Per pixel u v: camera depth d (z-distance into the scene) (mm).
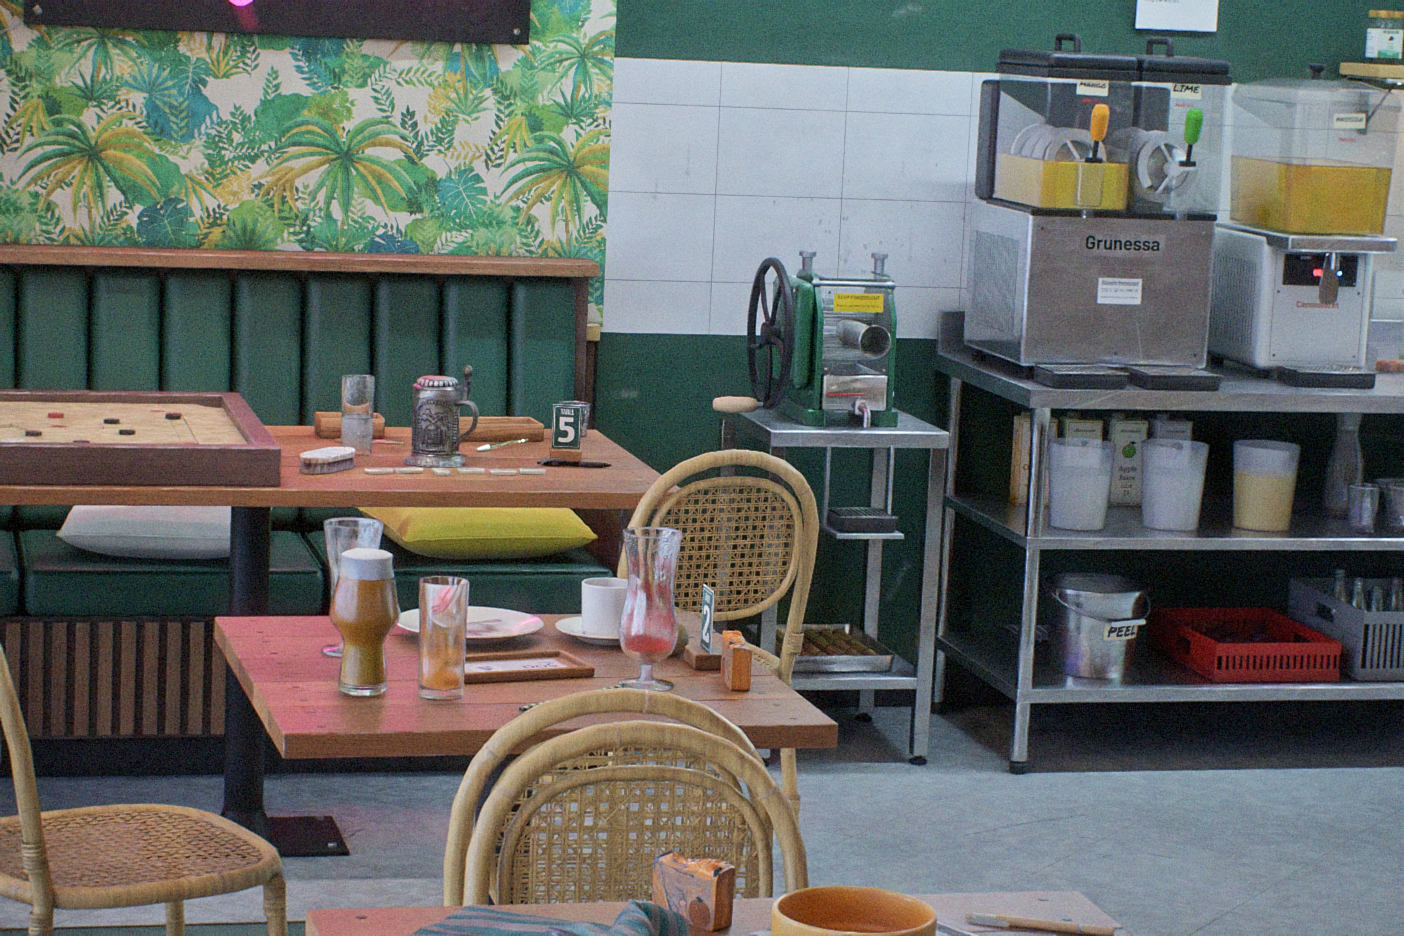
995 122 7067
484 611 4465
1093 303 6874
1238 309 7182
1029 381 6843
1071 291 6857
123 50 6804
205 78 6855
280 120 6908
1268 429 7587
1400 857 6318
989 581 7476
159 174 6863
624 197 7119
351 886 5775
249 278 6846
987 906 3178
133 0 6765
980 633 7419
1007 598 7494
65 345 6752
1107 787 6779
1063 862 6164
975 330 7144
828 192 7232
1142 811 6588
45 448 5478
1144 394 6764
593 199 7103
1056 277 6844
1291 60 7453
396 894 5738
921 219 7295
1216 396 6804
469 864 3344
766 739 3933
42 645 6355
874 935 2623
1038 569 6796
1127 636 6972
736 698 4068
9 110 6766
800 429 6723
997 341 6999
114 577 6353
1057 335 6866
